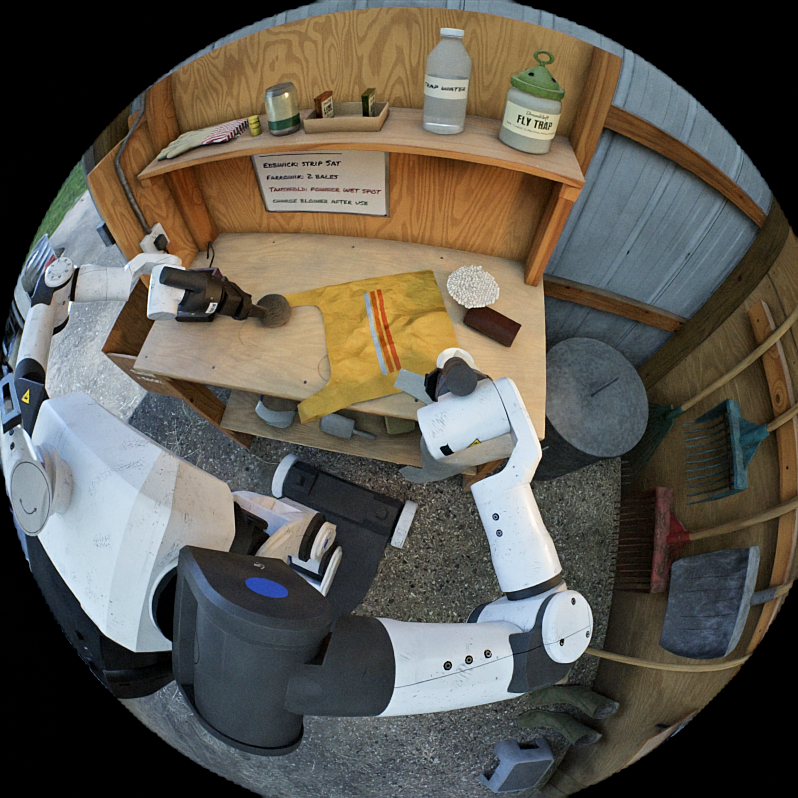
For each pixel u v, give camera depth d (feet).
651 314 4.099
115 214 1.829
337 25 1.207
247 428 4.318
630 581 4.277
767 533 1.920
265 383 2.697
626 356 5.312
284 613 0.598
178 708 3.385
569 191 1.804
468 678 0.757
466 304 2.661
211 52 1.088
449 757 3.558
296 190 2.807
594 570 4.819
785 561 1.326
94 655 0.431
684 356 4.021
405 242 3.315
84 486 0.643
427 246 3.304
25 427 0.689
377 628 0.770
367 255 3.231
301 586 0.774
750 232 2.292
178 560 0.702
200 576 0.608
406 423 4.132
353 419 4.424
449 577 4.780
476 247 3.239
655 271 3.579
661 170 2.317
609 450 3.528
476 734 3.763
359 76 1.730
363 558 4.325
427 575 4.782
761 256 2.179
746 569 1.915
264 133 1.835
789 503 1.531
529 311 3.055
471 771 3.392
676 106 1.444
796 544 1.291
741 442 2.459
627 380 3.758
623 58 1.198
